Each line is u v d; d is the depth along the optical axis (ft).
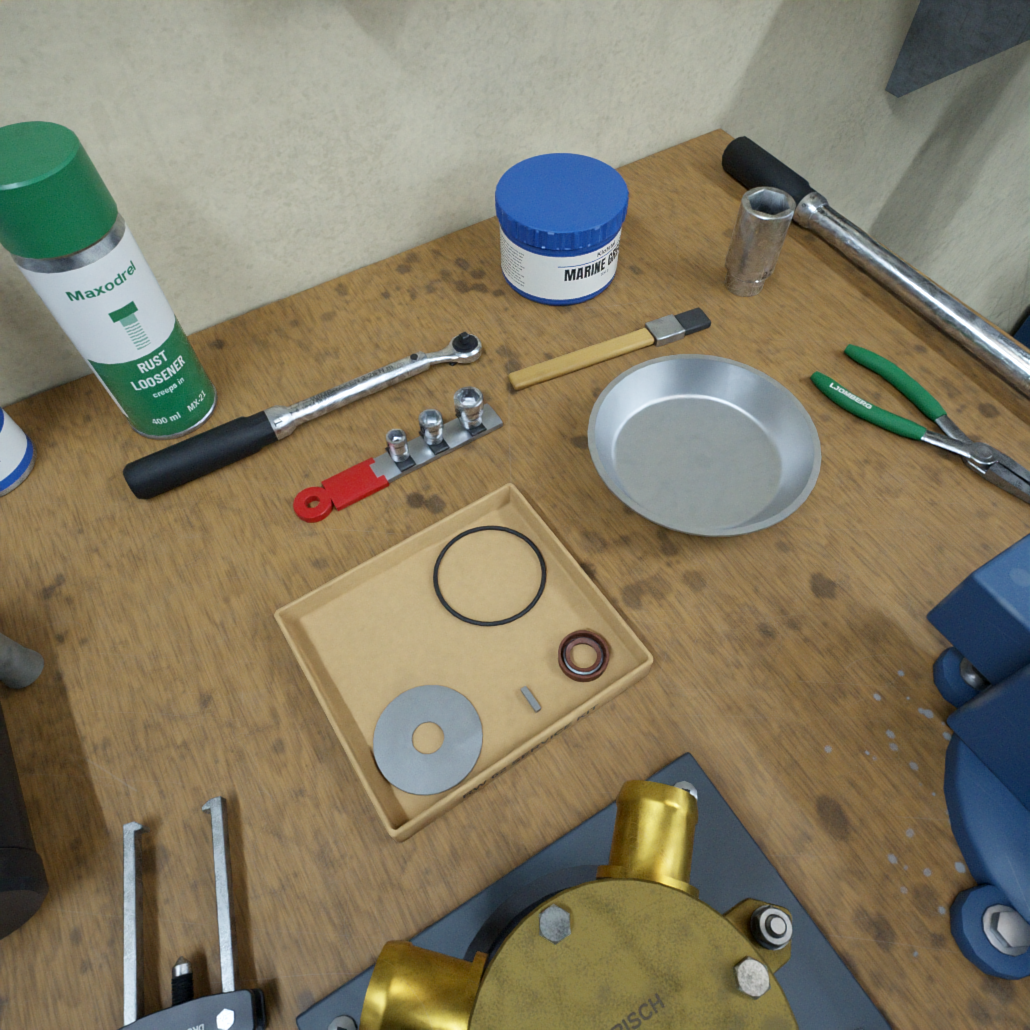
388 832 1.202
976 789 1.233
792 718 1.364
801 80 2.500
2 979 1.159
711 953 0.765
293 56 1.599
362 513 1.624
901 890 1.207
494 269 2.059
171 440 1.744
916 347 1.872
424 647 1.440
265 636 1.469
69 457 1.721
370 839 1.262
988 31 2.378
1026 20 2.274
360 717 1.367
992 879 1.174
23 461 1.673
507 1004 0.744
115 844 1.264
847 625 1.462
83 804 1.300
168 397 1.649
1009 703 1.117
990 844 1.189
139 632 1.477
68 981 1.156
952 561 1.537
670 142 2.385
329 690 1.396
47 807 1.298
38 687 1.418
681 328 1.879
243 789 1.310
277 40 1.560
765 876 1.186
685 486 1.586
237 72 1.564
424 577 1.524
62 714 1.389
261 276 1.948
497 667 1.416
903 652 1.430
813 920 1.186
